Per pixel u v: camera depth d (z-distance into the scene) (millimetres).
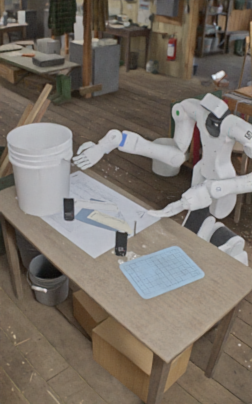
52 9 4787
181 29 6373
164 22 6554
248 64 8174
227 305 1490
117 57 5722
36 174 1786
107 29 6852
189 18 6152
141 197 3519
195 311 1461
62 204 1951
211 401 1910
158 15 6590
